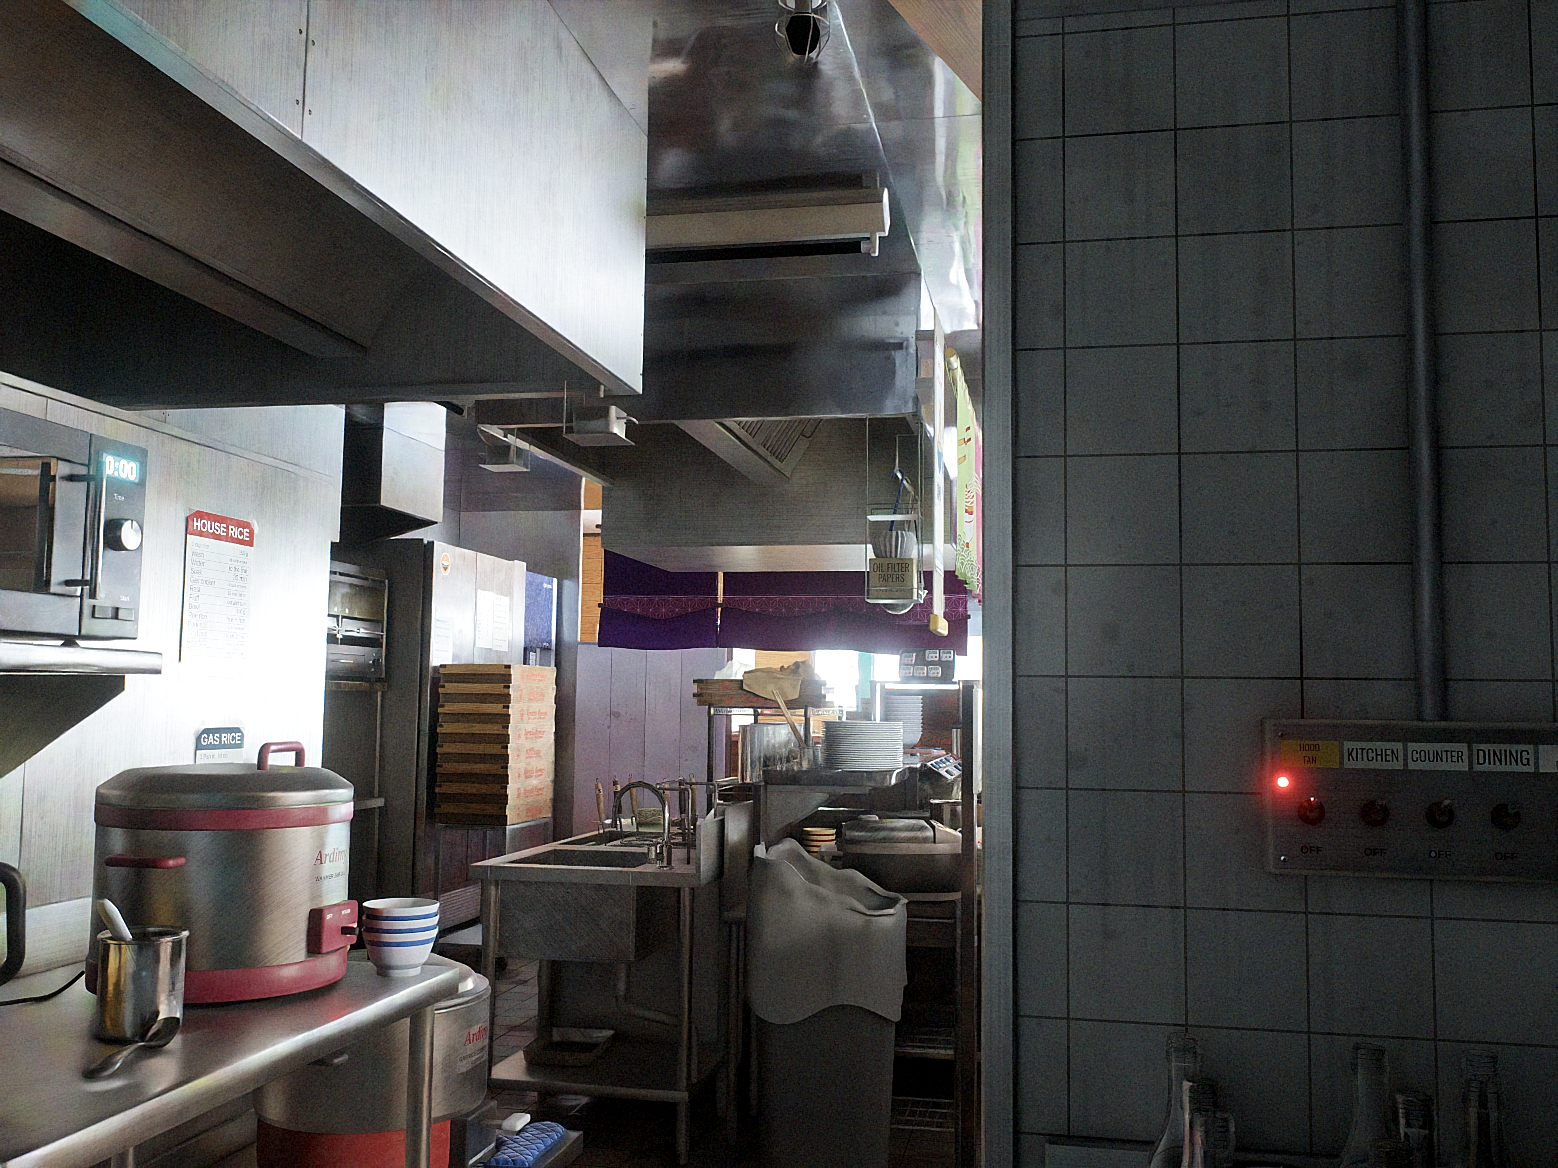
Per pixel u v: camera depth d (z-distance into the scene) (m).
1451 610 1.189
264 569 2.750
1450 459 1.200
